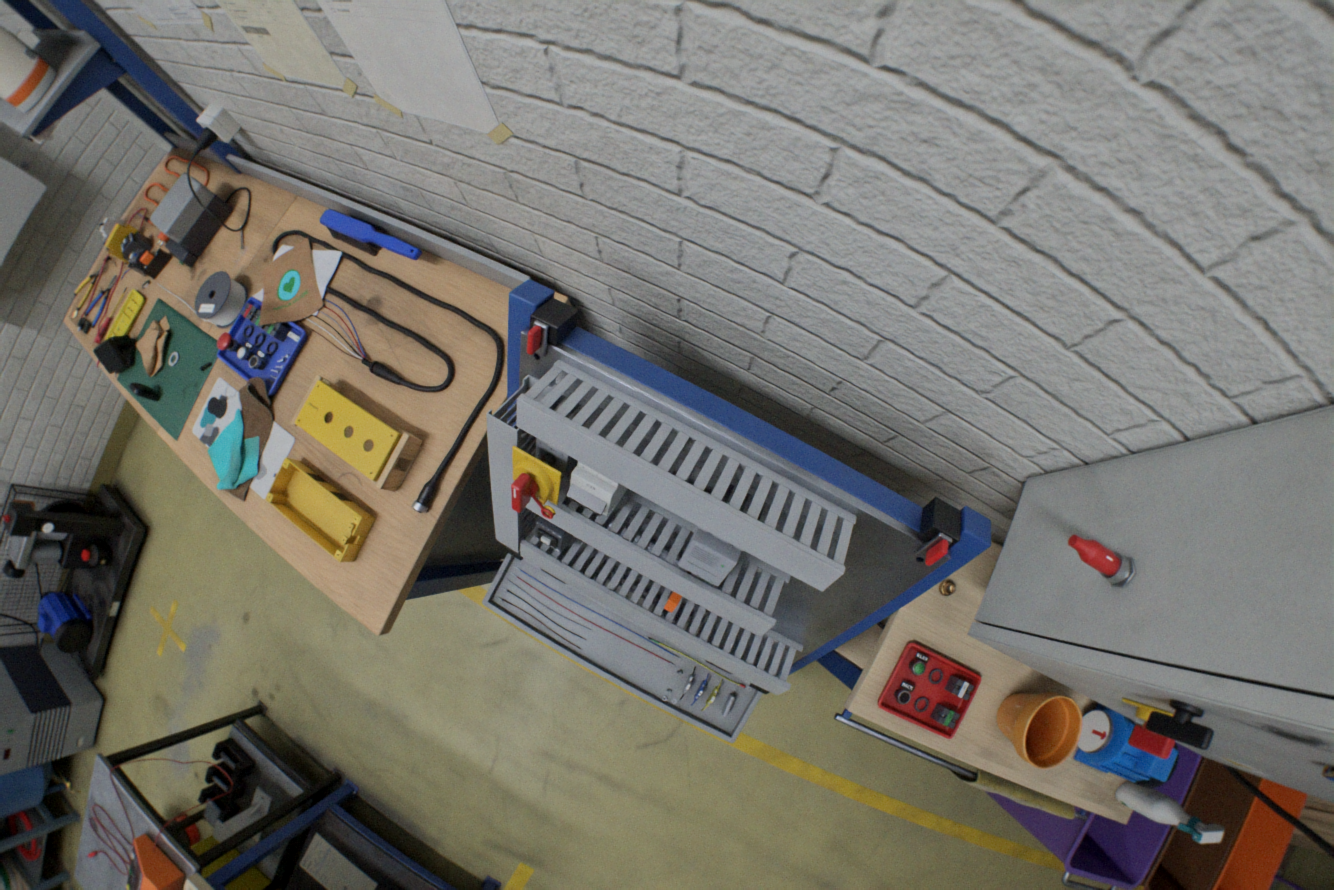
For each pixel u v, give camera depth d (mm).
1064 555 450
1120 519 387
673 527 642
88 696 1497
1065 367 382
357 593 786
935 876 1411
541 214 656
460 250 817
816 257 459
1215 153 154
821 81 274
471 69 407
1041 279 317
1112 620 342
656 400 534
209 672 1615
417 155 638
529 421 520
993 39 187
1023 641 449
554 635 1051
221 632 1646
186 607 1667
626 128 411
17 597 1319
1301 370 202
